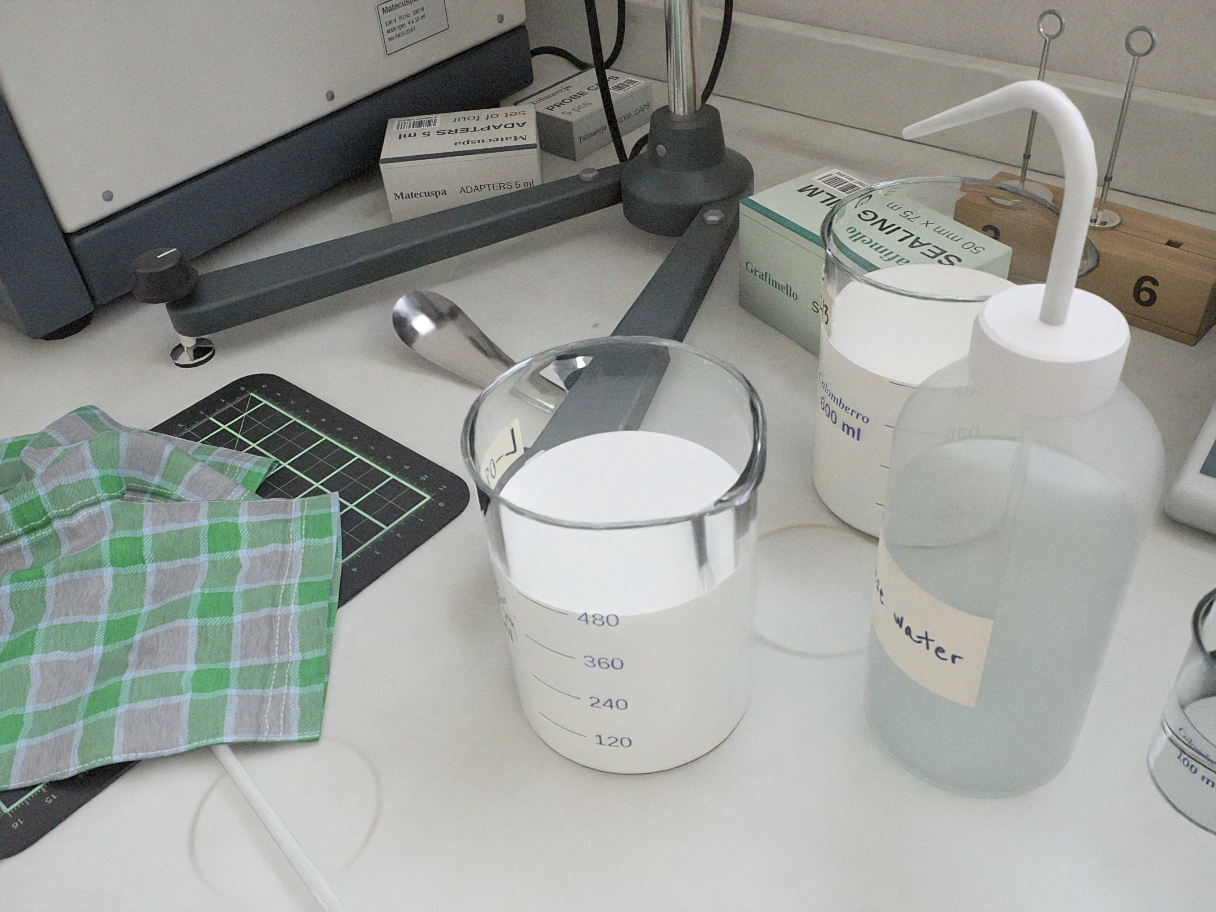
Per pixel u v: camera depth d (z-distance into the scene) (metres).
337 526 0.487
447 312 0.597
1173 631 0.414
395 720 0.409
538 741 0.397
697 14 0.592
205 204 0.656
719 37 0.810
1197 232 0.562
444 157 0.686
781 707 0.401
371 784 0.389
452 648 0.434
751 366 0.566
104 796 0.393
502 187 0.702
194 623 0.440
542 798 0.379
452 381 0.575
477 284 0.650
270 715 0.408
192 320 0.581
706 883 0.351
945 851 0.353
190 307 0.579
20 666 0.431
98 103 0.584
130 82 0.594
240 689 0.416
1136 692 0.395
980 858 0.351
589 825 0.370
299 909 0.354
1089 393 0.280
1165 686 0.396
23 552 0.473
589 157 0.773
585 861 0.360
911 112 0.741
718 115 0.629
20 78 0.549
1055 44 0.692
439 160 0.687
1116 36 0.666
